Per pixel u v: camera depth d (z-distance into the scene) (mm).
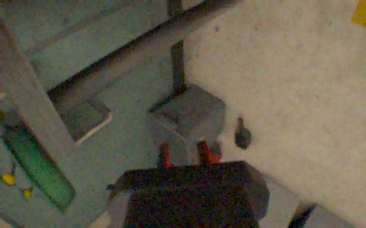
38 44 790
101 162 1368
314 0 801
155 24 1173
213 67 1357
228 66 1275
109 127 1282
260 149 1491
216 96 1487
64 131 295
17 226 1079
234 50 1186
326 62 901
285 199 1493
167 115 1370
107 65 343
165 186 172
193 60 1438
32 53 788
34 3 714
